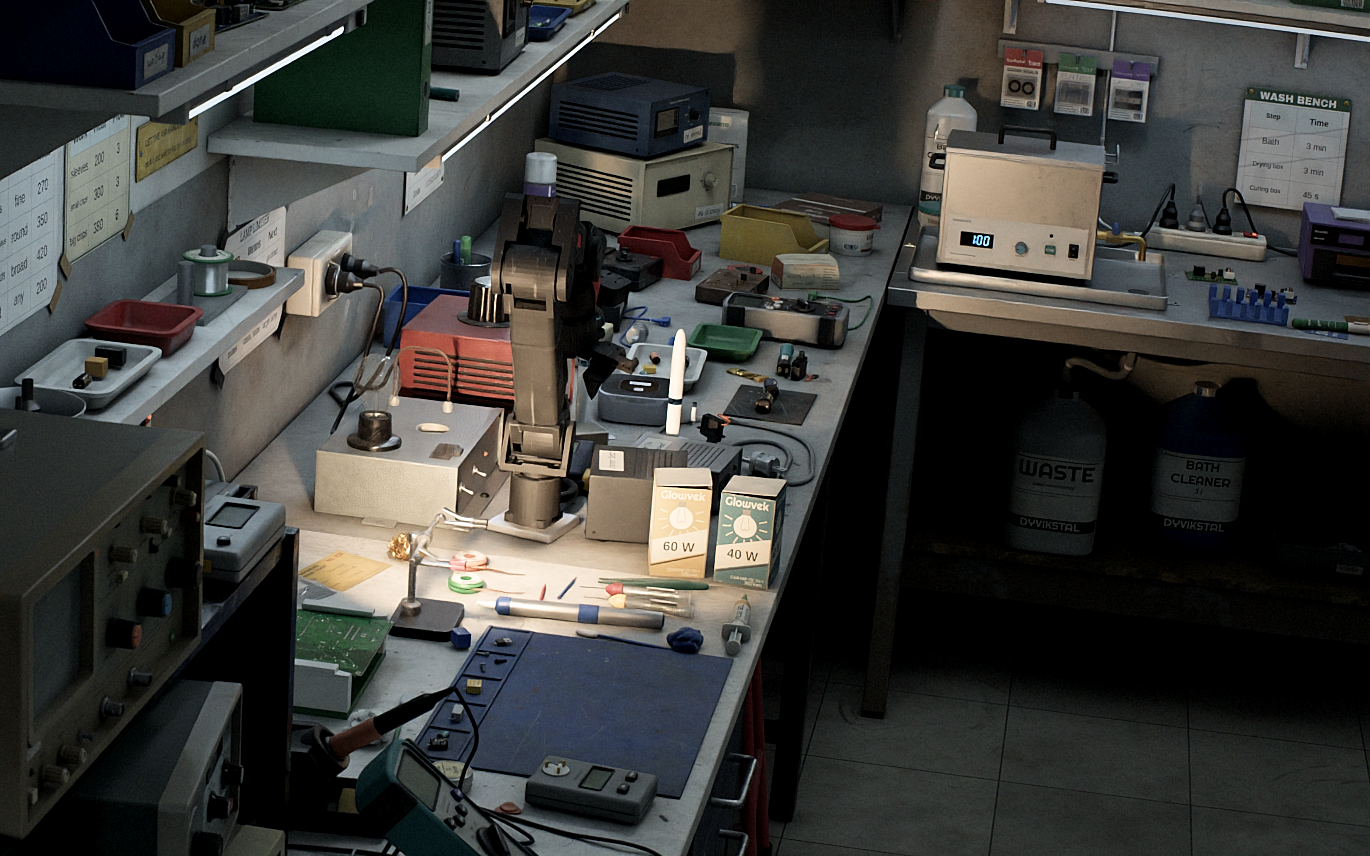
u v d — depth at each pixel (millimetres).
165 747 1962
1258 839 4246
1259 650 5034
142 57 2307
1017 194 4474
